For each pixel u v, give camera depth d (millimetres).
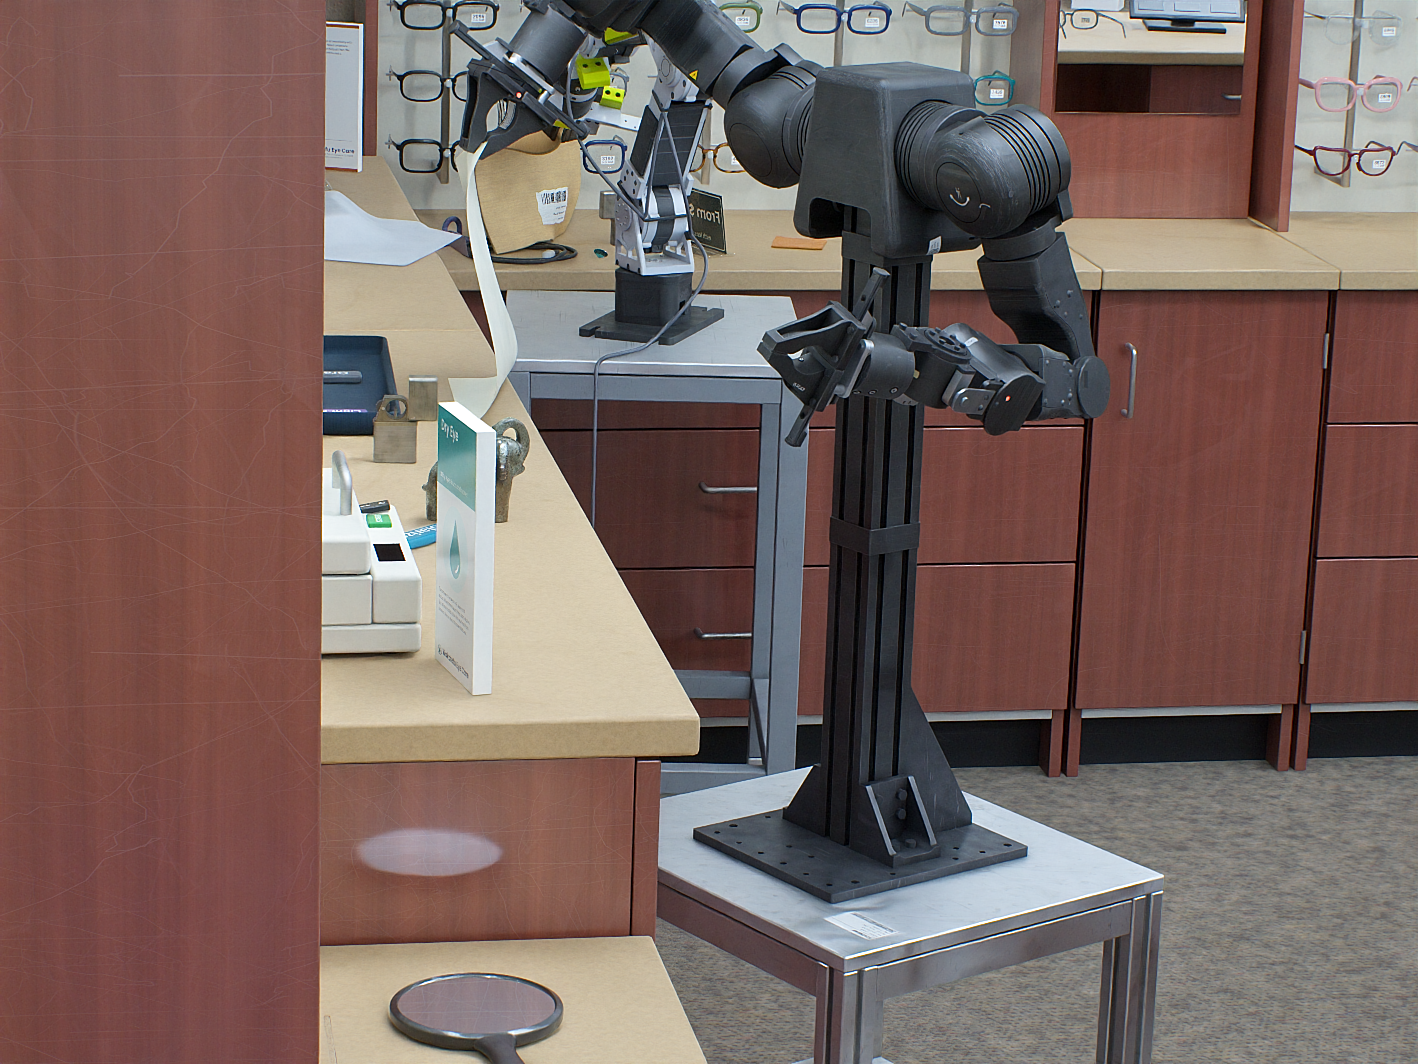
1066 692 5299
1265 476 5267
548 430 5072
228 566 1640
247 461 1629
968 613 5242
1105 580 5265
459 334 3773
